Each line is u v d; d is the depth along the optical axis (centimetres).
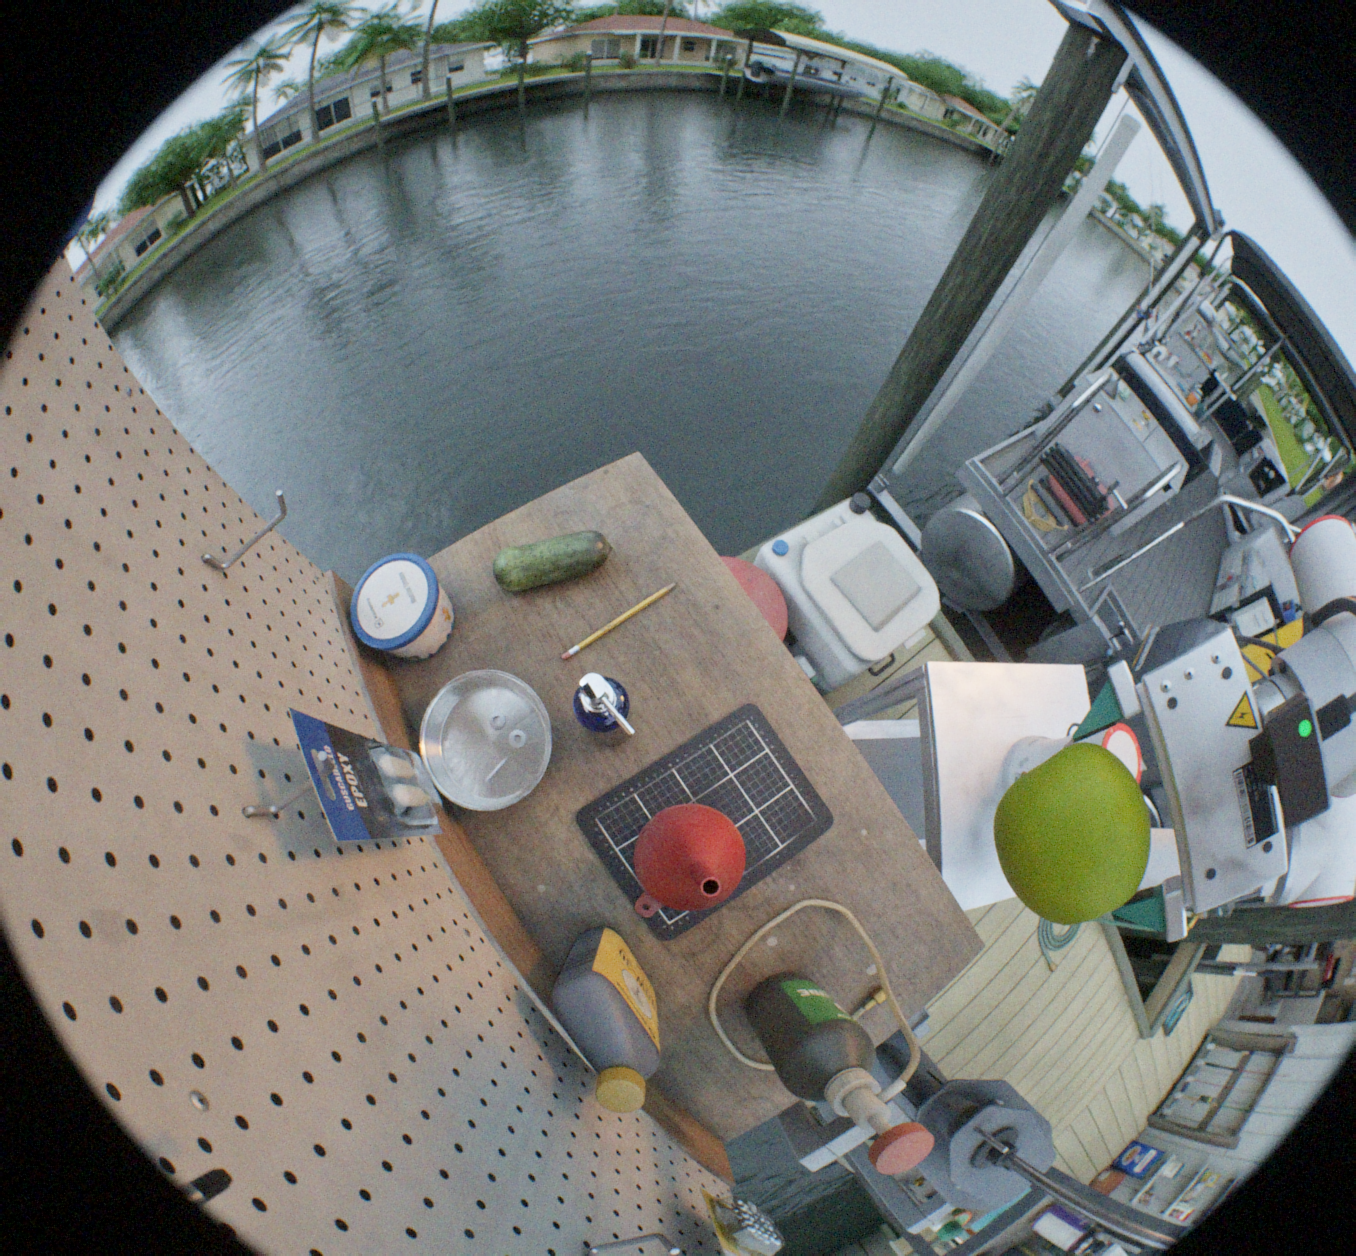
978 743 70.1
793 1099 38.5
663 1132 29.2
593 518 59.1
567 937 43.1
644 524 59.7
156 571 13.1
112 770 6.9
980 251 105.2
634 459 63.0
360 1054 11.6
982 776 68.4
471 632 52.3
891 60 2258.8
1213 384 337.9
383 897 23.2
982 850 64.3
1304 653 8.8
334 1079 9.0
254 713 19.6
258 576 25.7
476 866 41.8
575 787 48.6
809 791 51.3
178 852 9.0
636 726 51.6
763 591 114.9
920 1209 29.1
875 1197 51.6
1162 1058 101.6
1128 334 280.0
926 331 147.4
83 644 6.6
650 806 48.7
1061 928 129.9
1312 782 5.4
